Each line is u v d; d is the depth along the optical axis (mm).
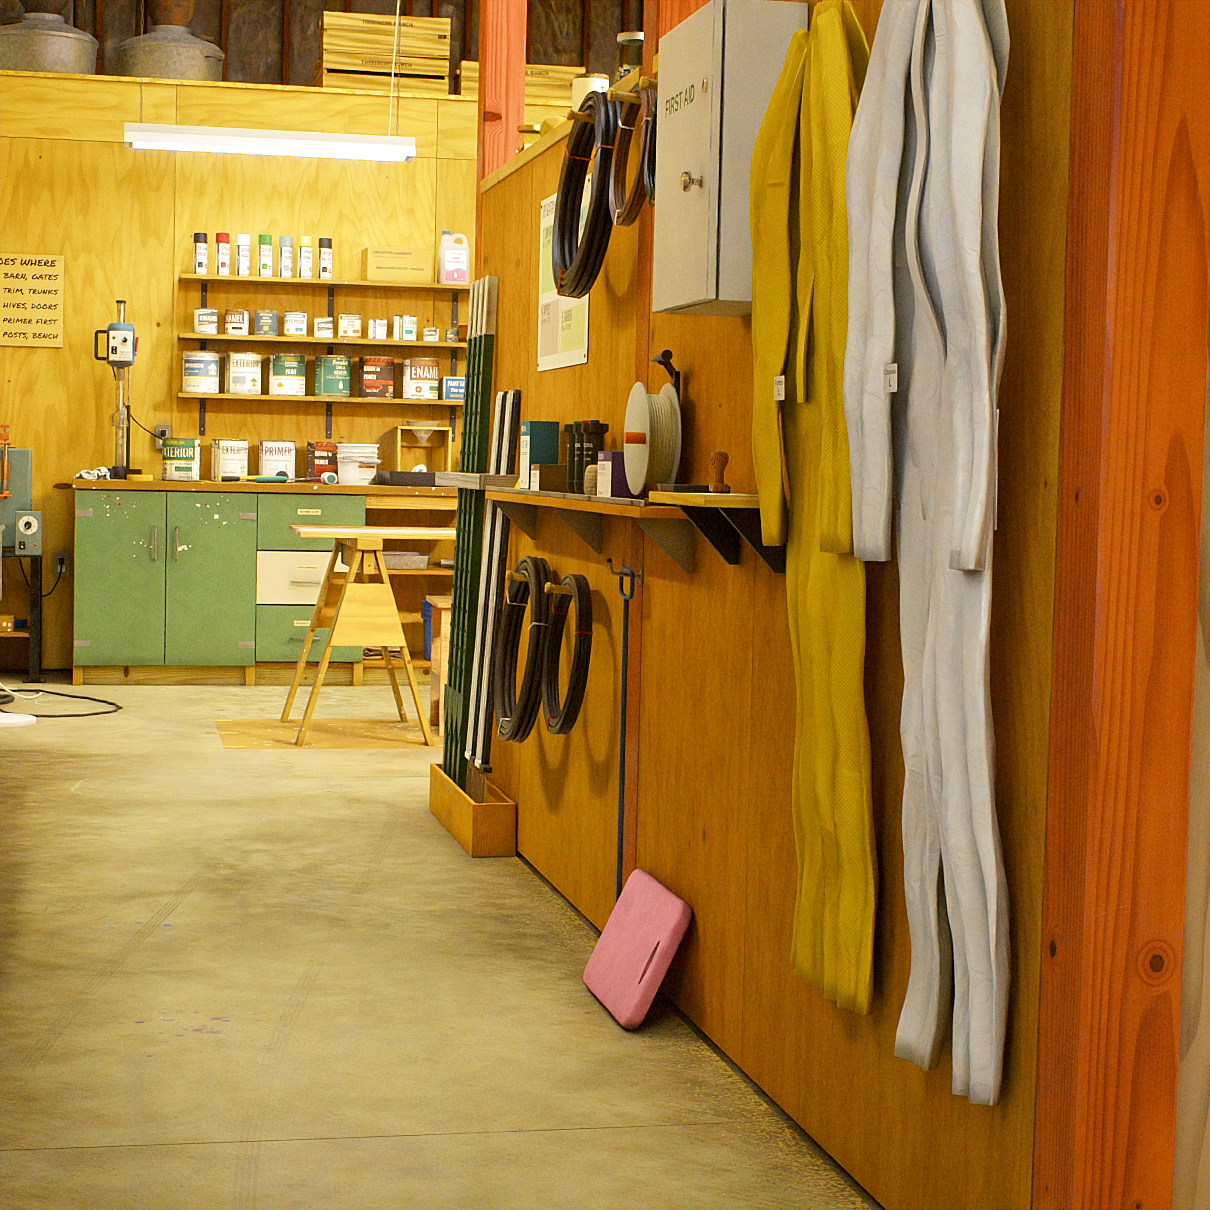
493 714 5979
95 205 10478
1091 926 2480
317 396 10598
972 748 2612
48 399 10489
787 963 3562
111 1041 3965
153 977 4458
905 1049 2870
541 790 5591
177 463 10151
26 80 10376
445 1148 3397
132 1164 3281
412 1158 3344
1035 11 2639
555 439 5301
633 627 4627
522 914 5171
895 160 2795
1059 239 2568
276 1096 3651
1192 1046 2570
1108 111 2442
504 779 6109
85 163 10456
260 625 10108
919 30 2701
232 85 10565
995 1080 2657
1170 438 2463
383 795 6942
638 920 4300
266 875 5573
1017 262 2686
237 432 10682
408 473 10233
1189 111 2443
